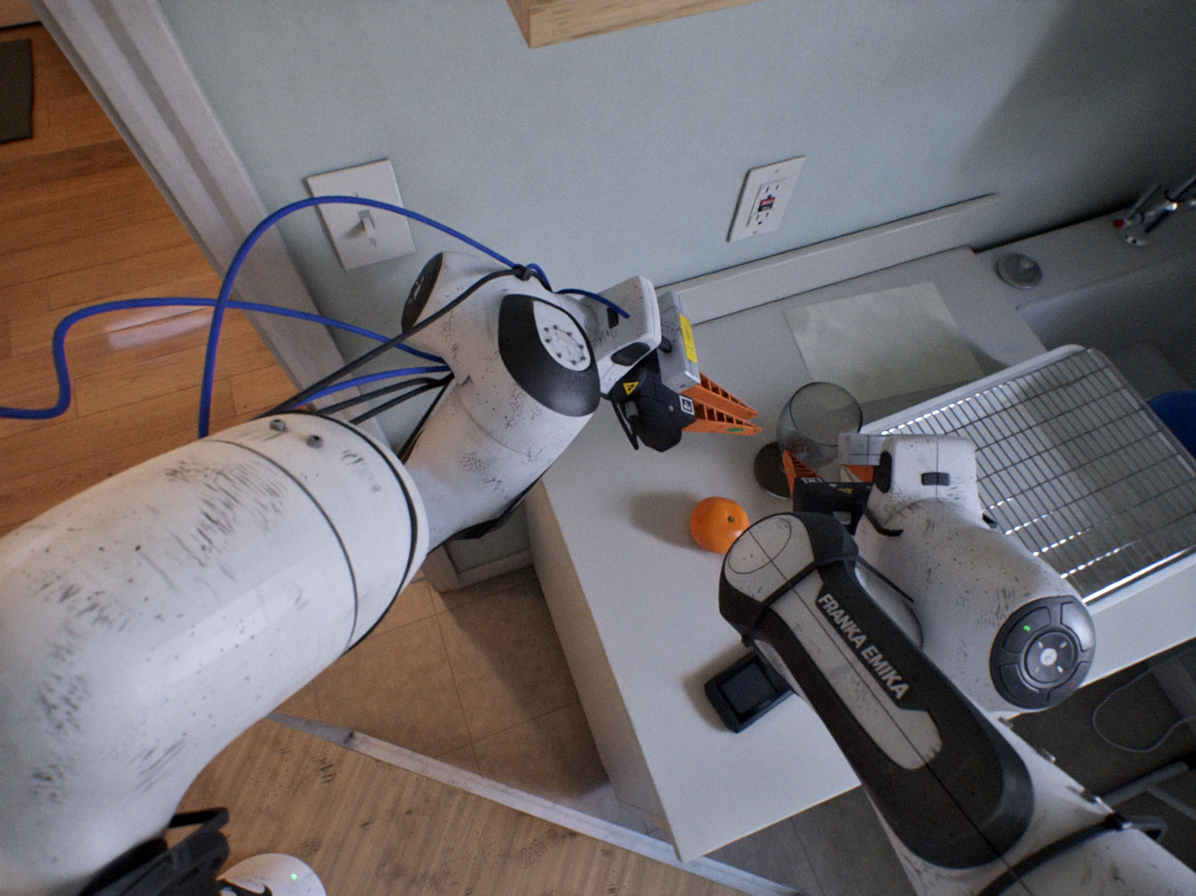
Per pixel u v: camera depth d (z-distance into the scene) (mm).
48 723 196
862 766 317
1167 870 258
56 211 2163
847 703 342
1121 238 1130
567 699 1622
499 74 560
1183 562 787
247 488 256
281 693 260
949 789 284
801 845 1515
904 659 337
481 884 772
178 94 471
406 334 439
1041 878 261
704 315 973
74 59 446
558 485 877
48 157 2254
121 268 2083
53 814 208
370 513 289
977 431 842
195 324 2011
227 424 1883
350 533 278
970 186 961
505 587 1726
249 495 254
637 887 776
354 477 291
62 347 330
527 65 562
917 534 497
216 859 257
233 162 528
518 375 467
